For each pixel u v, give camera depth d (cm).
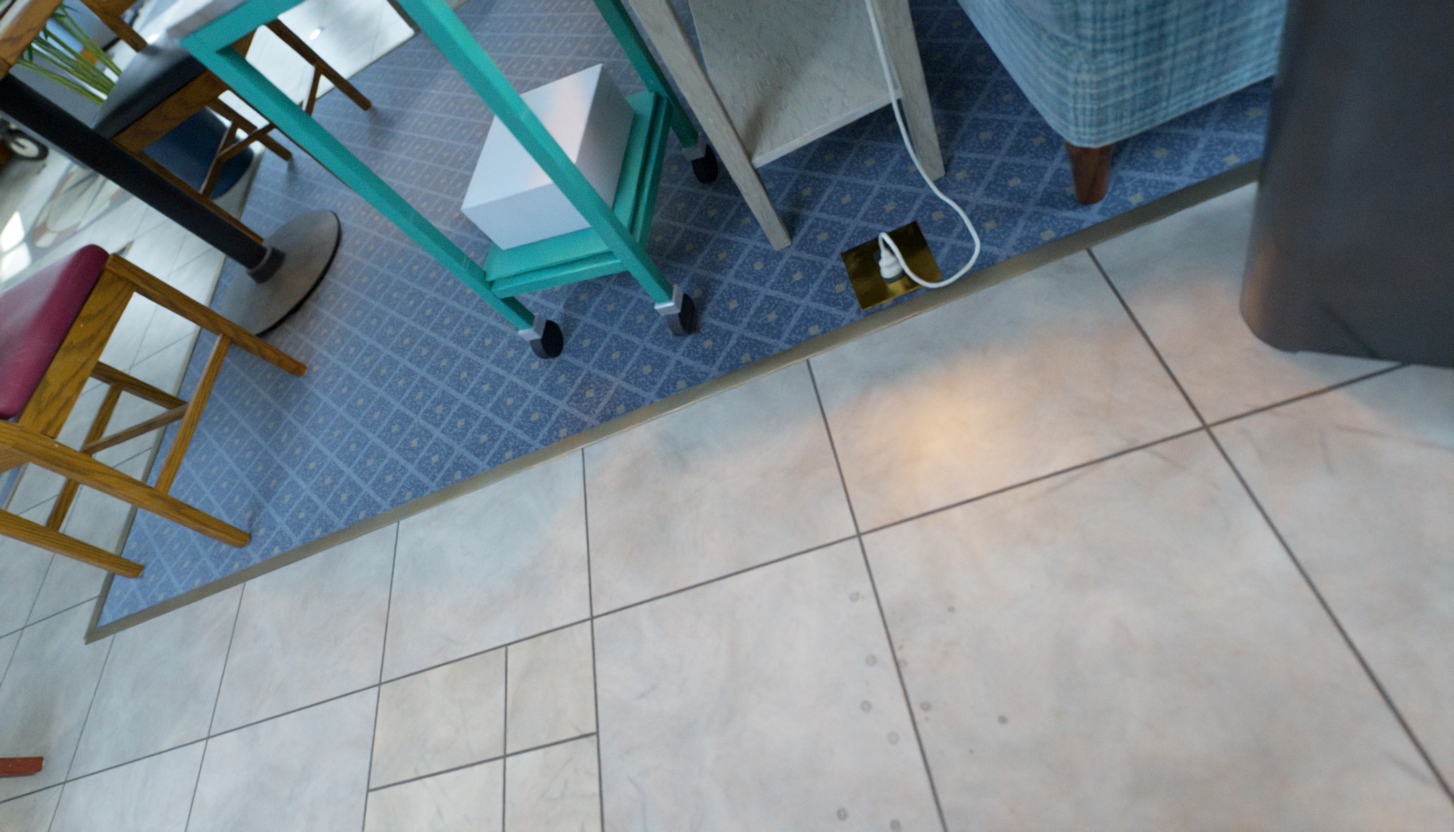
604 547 104.4
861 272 107.1
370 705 109.9
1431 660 60.4
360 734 108.1
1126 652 70.2
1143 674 68.7
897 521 86.8
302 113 87.0
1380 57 45.4
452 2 240.7
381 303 166.5
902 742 75.1
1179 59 72.3
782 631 86.6
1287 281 66.9
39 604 170.5
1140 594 72.0
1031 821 67.2
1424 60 44.5
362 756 105.9
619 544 103.5
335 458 145.1
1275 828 59.8
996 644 75.6
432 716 103.7
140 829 119.3
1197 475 74.8
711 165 131.4
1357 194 54.9
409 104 215.4
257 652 127.4
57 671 153.2
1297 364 75.6
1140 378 82.1
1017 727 71.2
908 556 84.1
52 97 334.6
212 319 148.1
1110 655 70.7
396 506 129.5
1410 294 61.7
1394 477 67.4
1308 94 50.7
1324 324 69.4
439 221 172.8
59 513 146.5
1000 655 74.9
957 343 94.7
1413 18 42.6
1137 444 78.8
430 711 104.3
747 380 107.1
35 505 197.8
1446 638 60.6
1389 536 65.5
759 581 91.0
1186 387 79.4
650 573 98.8
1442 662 60.1
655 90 116.8
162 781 122.4
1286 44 50.5
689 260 126.0
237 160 248.3
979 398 89.6
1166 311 84.4
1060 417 84.0
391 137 209.6
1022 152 104.9
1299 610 65.8
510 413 127.8
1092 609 73.2
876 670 79.7
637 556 101.1
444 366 143.5
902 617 81.2
